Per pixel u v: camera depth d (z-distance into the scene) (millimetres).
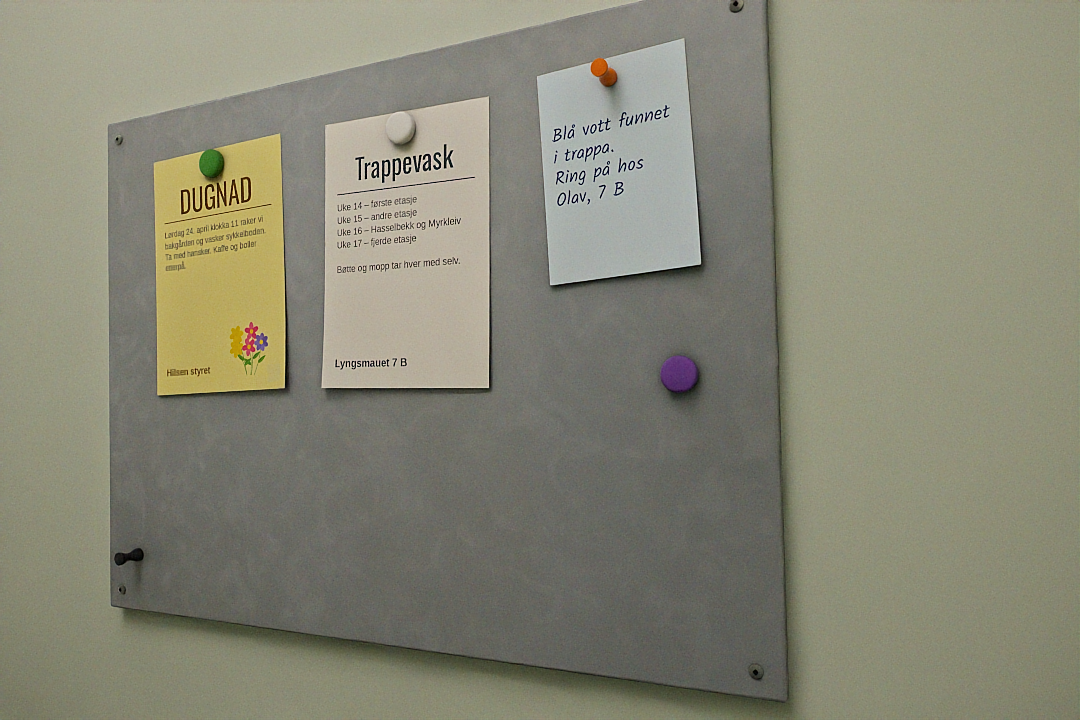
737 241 480
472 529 553
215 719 668
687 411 491
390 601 581
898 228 453
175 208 680
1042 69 425
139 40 721
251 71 663
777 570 467
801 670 471
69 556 749
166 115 688
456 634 557
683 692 501
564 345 526
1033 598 423
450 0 582
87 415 742
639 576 502
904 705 448
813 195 473
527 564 535
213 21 682
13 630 783
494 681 557
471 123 559
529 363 537
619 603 507
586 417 519
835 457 465
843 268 465
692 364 484
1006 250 431
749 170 477
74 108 757
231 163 654
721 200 484
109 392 713
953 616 438
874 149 459
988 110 435
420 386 570
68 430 753
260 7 660
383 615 583
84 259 748
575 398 522
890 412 453
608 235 513
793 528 475
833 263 468
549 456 529
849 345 463
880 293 457
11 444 789
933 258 445
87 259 746
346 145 605
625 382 508
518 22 558
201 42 688
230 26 674
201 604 660
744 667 474
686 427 491
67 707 747
